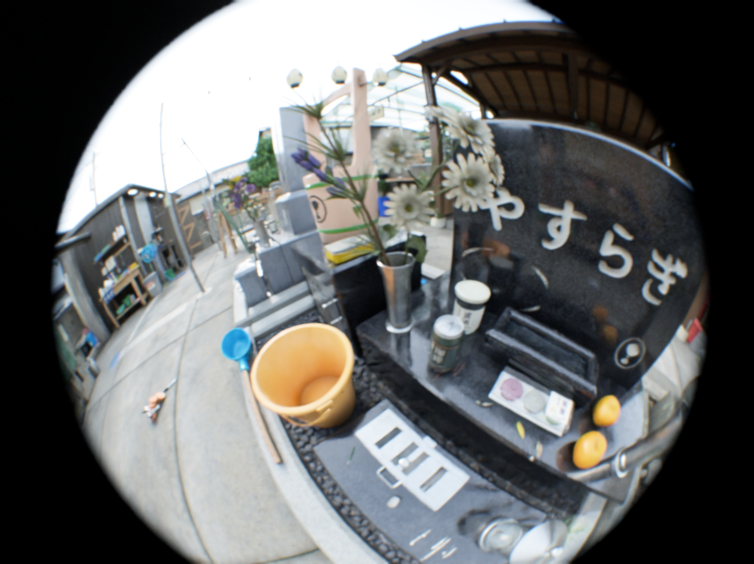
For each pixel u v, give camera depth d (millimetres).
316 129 461
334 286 406
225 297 1284
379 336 405
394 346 378
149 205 1730
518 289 337
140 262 1471
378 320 448
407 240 281
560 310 267
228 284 1504
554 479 103
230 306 1151
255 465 343
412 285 609
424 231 2038
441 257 1419
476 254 389
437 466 199
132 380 431
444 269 1253
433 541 103
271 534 146
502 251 334
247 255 2249
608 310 171
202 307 1197
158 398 401
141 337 859
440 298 494
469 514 135
